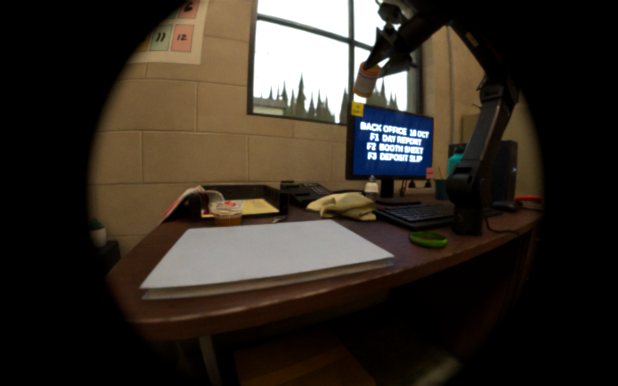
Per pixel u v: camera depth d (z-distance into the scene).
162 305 0.169
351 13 1.083
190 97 0.737
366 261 0.255
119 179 0.665
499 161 0.845
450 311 0.860
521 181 1.079
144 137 0.687
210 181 0.805
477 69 1.499
